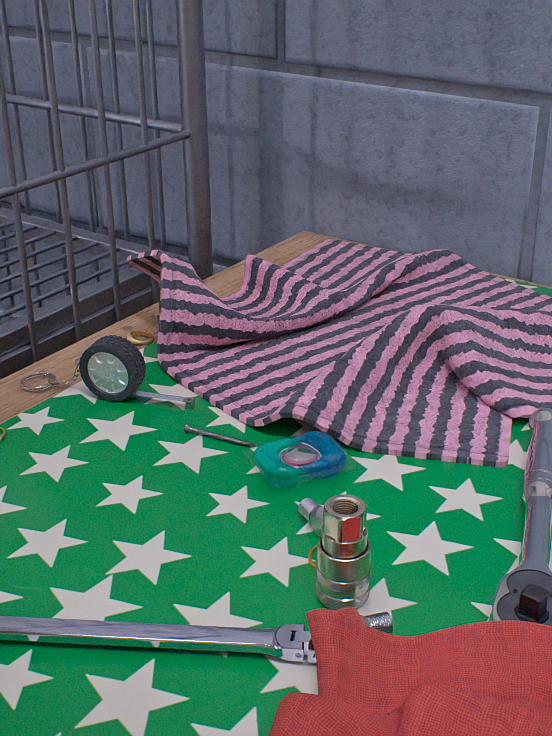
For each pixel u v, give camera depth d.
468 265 0.861
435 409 0.644
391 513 0.550
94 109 0.991
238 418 0.640
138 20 0.827
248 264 0.810
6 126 0.745
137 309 0.933
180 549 0.523
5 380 0.695
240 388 0.671
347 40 0.870
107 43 1.039
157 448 0.612
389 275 0.808
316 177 0.944
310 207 0.961
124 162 1.083
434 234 0.893
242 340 0.724
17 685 0.438
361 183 0.917
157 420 0.642
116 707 0.426
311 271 0.858
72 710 0.425
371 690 0.422
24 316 0.845
